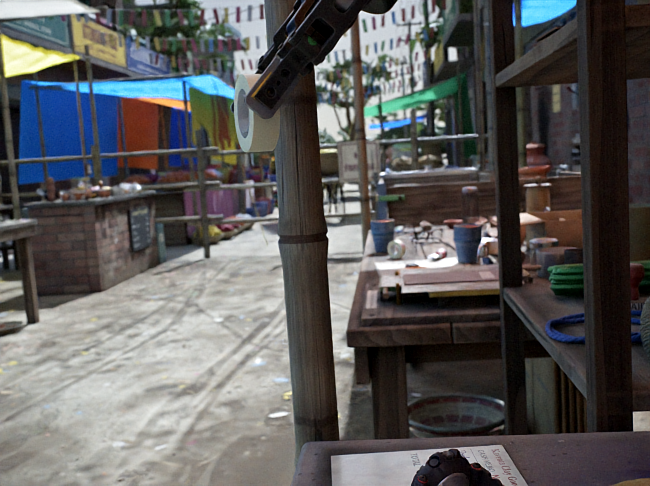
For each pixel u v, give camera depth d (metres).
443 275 1.618
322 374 0.718
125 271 7.692
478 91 5.400
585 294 0.740
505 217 1.289
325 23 0.492
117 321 5.611
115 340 4.987
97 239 7.009
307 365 0.715
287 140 0.692
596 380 0.722
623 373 0.719
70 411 3.548
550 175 4.353
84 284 7.042
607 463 0.614
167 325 5.347
